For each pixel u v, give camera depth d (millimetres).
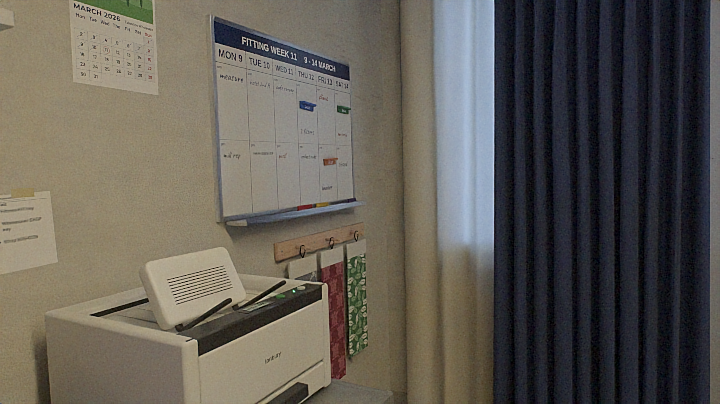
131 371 773
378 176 2253
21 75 913
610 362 1600
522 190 1719
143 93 1146
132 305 991
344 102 1942
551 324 1787
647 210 1531
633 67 1521
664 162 1576
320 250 1824
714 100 1656
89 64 1028
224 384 779
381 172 2280
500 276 1777
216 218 1348
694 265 1498
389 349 2372
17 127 908
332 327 1817
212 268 943
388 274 2344
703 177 1446
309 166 1728
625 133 1533
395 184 2289
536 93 1652
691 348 1541
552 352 1794
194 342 724
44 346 953
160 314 825
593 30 1640
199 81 1297
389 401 1019
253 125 1464
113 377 799
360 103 2093
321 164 1797
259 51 1486
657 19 1480
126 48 1104
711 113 1663
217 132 1331
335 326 1836
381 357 2296
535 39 1639
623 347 1586
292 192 1640
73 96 1000
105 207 1064
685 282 1569
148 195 1160
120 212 1096
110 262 1075
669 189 1562
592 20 1639
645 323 1560
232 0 1404
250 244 1480
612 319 1593
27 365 926
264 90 1508
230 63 1377
